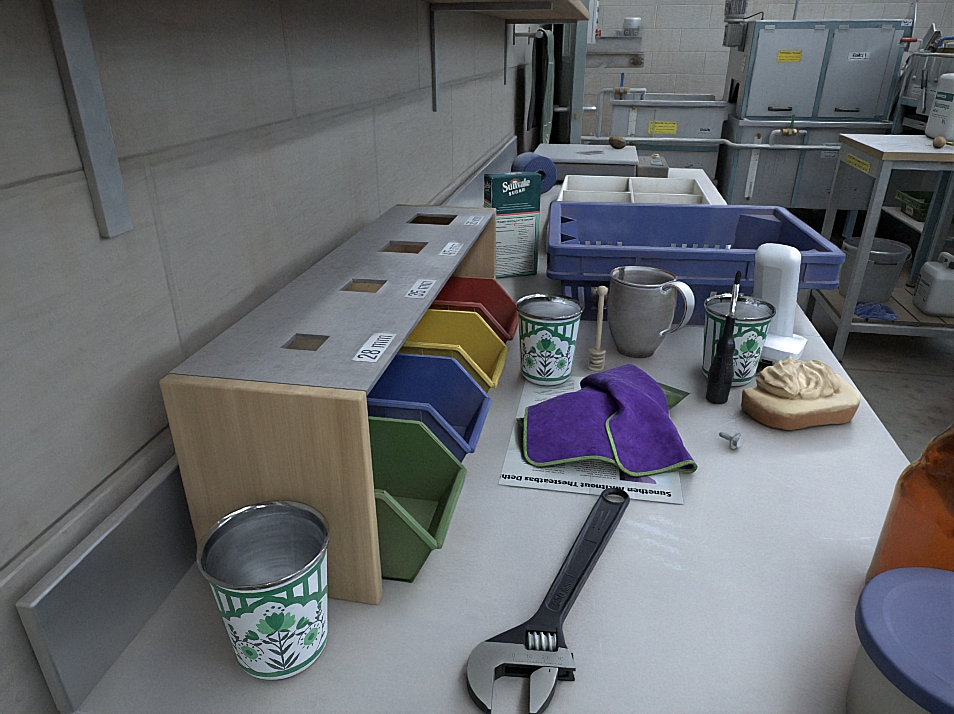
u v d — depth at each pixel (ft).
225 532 1.424
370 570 1.561
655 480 2.062
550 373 2.576
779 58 14.658
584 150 6.725
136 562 1.505
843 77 14.598
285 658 1.372
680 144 15.982
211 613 1.587
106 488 1.504
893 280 9.815
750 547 1.794
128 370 1.545
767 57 14.697
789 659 1.468
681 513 1.923
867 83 14.564
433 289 1.967
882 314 9.422
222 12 1.804
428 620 1.567
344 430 1.402
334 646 1.500
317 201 2.503
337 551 1.554
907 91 13.643
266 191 2.117
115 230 1.432
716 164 16.027
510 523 1.884
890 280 9.786
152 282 1.605
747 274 2.980
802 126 14.532
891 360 9.700
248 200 2.013
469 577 1.694
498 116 6.498
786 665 1.453
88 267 1.399
